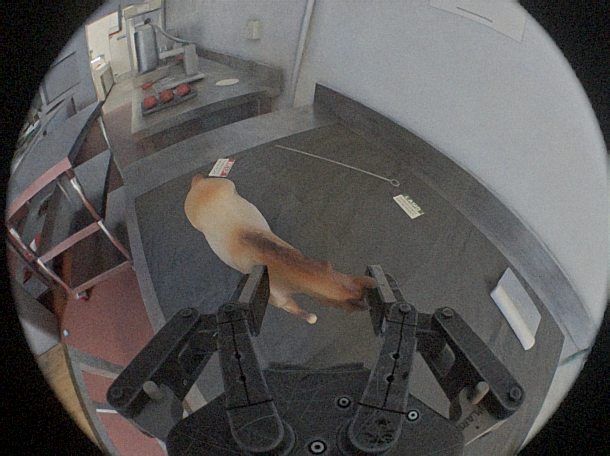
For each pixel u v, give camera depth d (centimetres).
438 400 22.0
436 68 37.1
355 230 39.3
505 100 28.5
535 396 18.3
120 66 425.0
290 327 28.4
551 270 29.9
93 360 26.7
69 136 58.5
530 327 27.0
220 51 116.2
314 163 50.1
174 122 66.4
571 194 22.9
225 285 31.1
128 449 48.6
